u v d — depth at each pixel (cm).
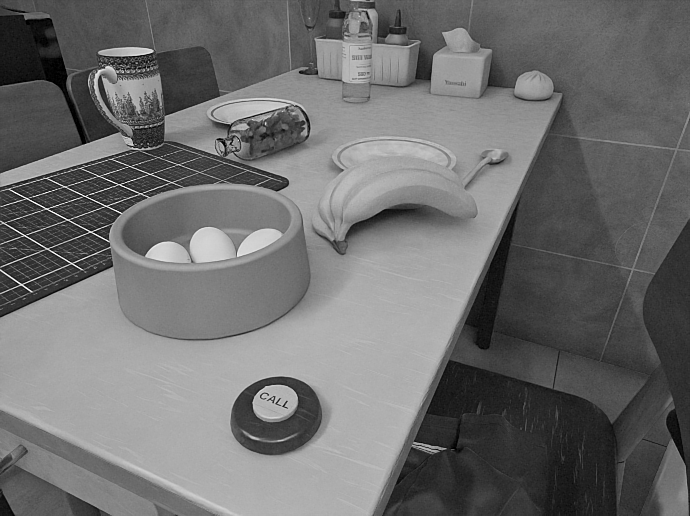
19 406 38.2
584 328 147.7
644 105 115.9
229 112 102.5
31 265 54.2
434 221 64.2
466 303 49.9
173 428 36.4
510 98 116.6
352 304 49.1
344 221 54.7
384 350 43.6
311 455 34.6
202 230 49.0
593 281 139.9
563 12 114.1
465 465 61.6
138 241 50.8
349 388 39.8
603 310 142.7
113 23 168.0
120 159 80.9
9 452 45.6
